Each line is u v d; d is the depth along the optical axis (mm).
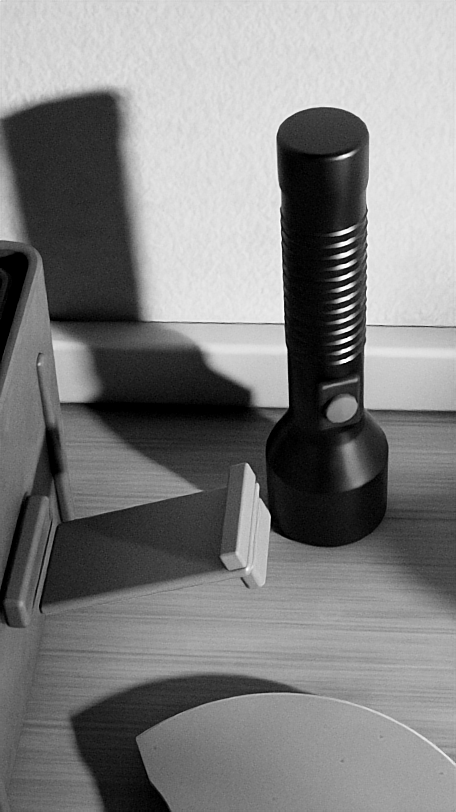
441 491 494
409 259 491
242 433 519
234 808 401
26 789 423
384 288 501
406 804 399
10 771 417
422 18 427
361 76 443
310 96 449
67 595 396
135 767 426
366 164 388
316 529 472
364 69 441
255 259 497
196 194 480
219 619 462
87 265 506
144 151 470
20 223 496
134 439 520
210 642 456
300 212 394
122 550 399
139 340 512
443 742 425
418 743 413
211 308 515
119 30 439
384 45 434
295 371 439
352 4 426
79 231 496
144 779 423
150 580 387
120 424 526
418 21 427
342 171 382
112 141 468
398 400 516
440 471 500
